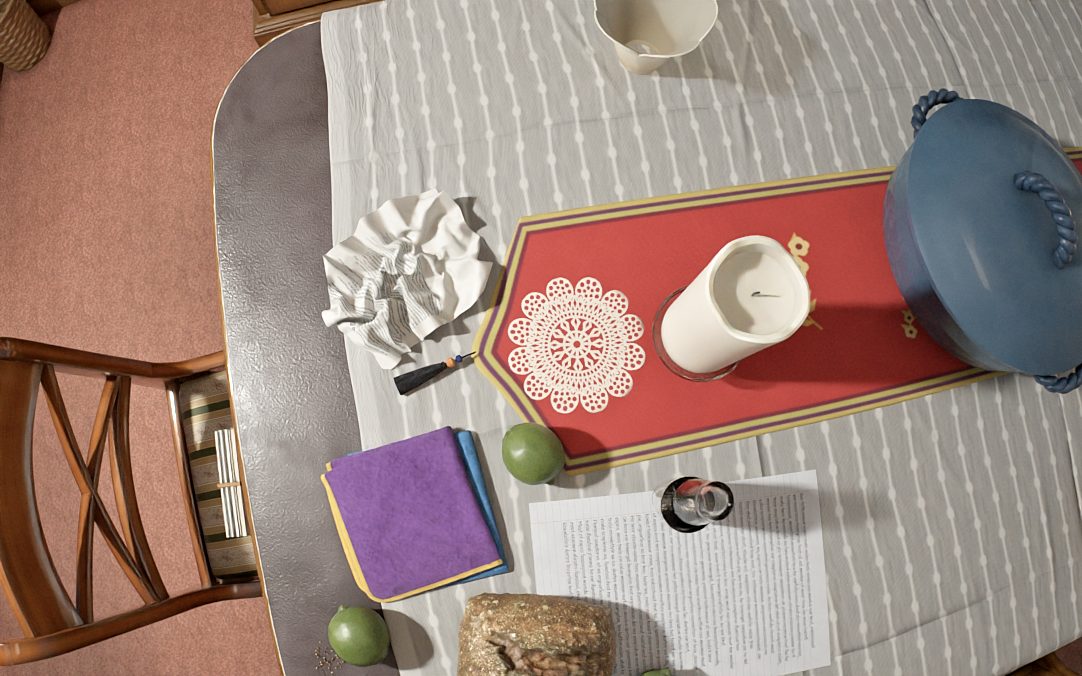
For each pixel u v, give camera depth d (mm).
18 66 1649
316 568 719
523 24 857
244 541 1000
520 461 691
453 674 698
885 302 793
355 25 847
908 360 779
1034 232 645
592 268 792
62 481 1454
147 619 819
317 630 705
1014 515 743
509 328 774
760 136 833
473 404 759
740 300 550
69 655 1366
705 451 754
